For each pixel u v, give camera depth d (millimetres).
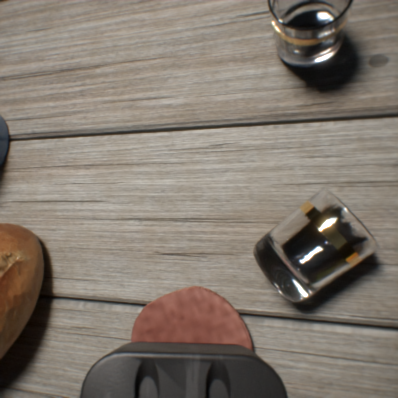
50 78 340
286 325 261
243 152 280
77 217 320
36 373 319
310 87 269
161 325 276
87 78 328
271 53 280
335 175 259
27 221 335
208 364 88
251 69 283
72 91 332
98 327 304
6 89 355
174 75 303
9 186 345
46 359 317
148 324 279
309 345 255
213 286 279
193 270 284
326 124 264
